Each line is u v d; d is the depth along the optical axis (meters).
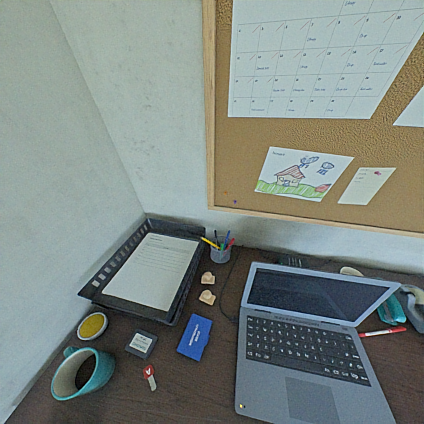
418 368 0.390
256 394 0.349
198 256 0.590
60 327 0.427
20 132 0.289
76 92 0.364
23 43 0.273
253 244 0.699
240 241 0.704
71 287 0.437
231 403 0.346
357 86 0.279
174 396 0.354
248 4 0.242
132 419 0.329
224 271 0.596
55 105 0.331
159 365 0.394
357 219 0.477
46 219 0.352
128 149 0.488
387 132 0.316
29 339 0.362
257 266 0.390
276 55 0.274
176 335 0.442
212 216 0.626
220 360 0.401
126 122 0.428
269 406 0.336
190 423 0.326
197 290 0.540
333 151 0.361
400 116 0.294
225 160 0.434
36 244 0.342
